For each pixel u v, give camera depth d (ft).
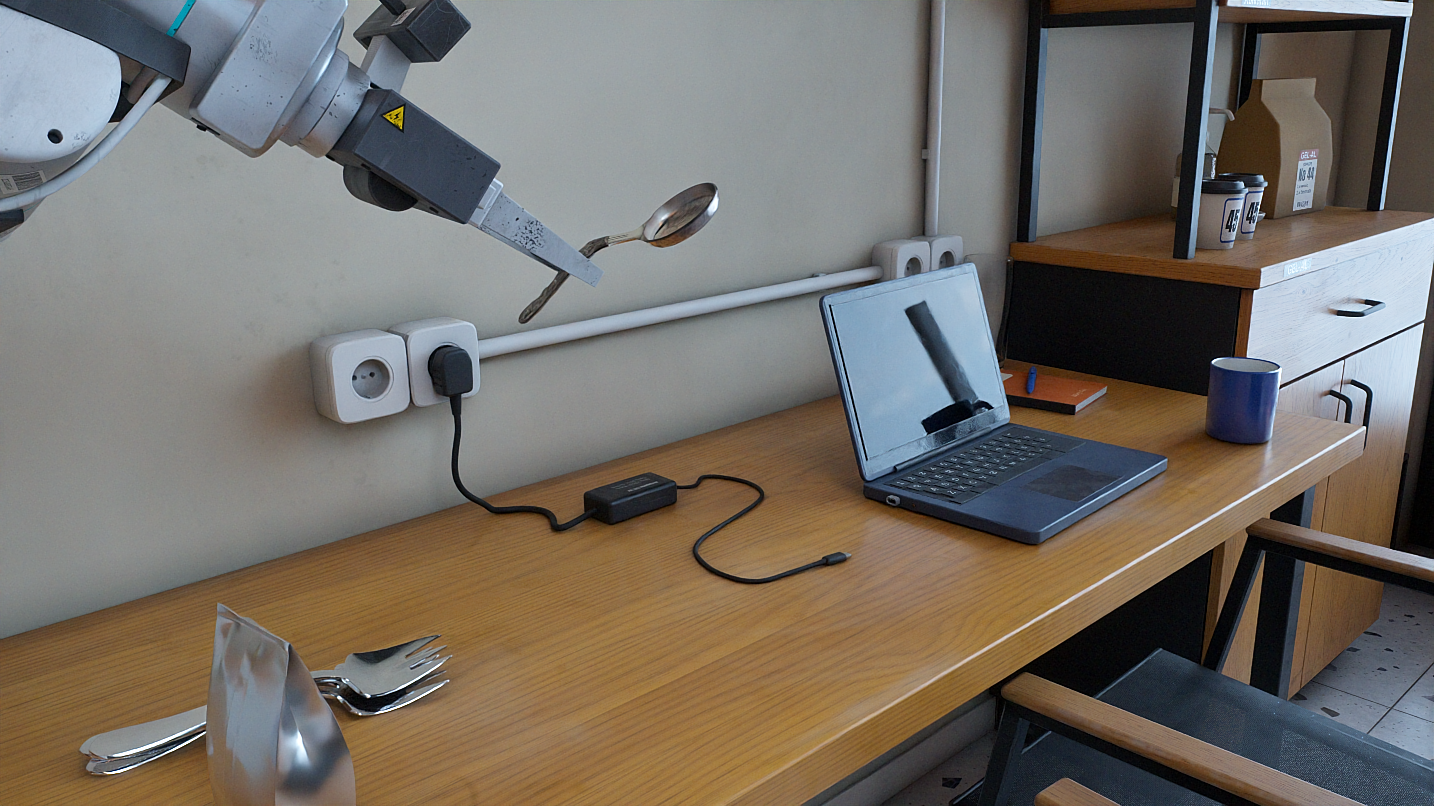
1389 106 7.195
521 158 4.104
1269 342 5.689
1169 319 5.764
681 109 4.562
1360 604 7.564
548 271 4.275
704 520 4.003
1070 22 5.839
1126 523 3.920
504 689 2.922
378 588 3.510
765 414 5.233
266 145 2.113
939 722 6.766
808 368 5.376
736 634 3.189
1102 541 3.774
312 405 3.742
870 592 3.432
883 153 5.453
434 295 3.970
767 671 2.990
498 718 2.791
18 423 3.169
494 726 2.757
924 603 3.356
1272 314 5.649
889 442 4.281
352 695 2.847
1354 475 6.978
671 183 4.599
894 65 5.388
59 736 2.743
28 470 3.208
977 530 3.880
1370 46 9.029
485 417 4.206
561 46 4.130
